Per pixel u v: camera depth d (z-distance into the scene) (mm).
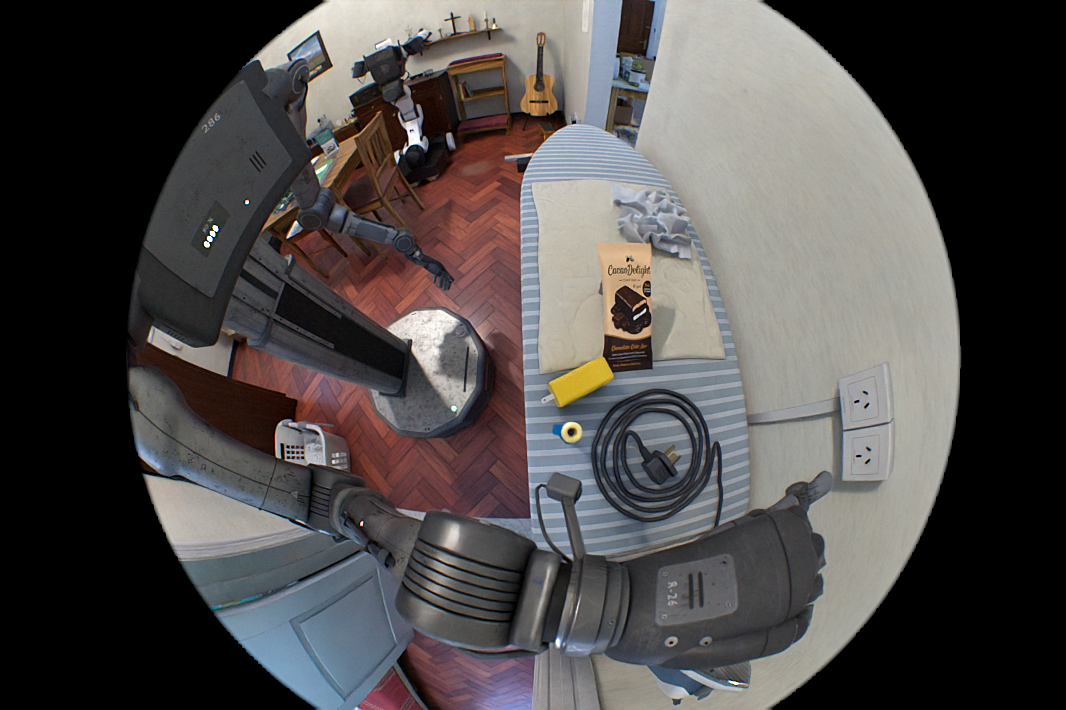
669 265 396
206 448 82
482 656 67
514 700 586
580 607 76
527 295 384
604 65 775
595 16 424
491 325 1322
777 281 267
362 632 445
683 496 293
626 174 471
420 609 71
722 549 84
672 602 70
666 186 463
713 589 66
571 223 421
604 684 145
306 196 359
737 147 253
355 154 908
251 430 761
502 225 1515
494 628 74
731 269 377
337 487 228
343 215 510
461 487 1102
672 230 395
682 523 286
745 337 362
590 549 282
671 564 92
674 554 98
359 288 1425
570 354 355
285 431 965
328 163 804
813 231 173
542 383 347
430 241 1501
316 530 198
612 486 301
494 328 1317
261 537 300
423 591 79
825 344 188
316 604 323
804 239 193
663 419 329
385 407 954
